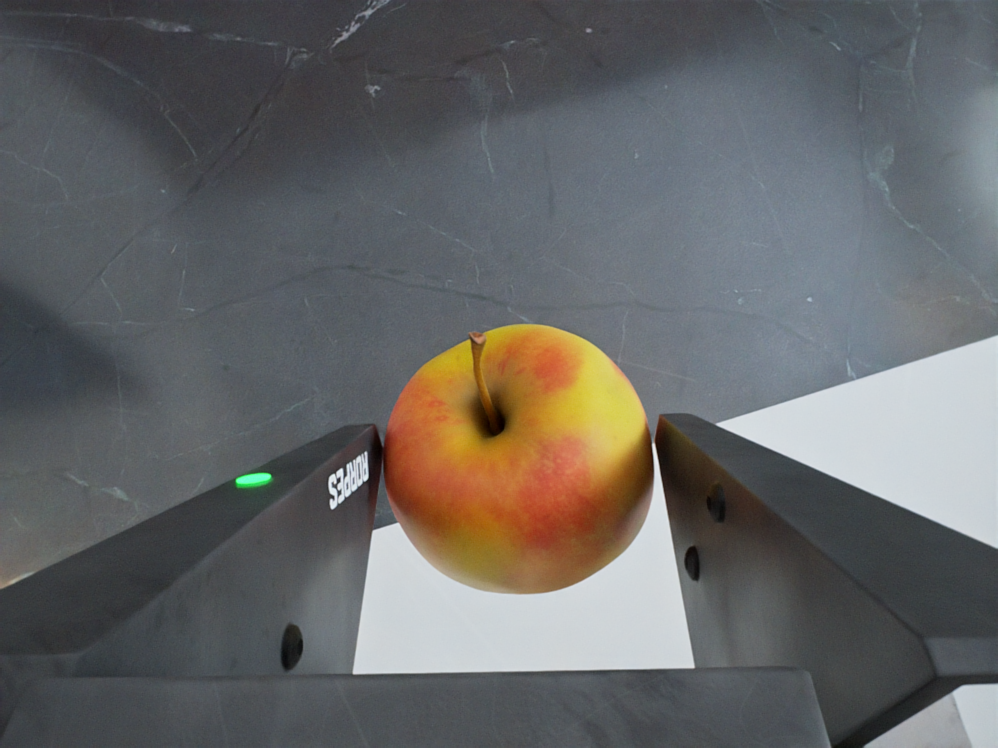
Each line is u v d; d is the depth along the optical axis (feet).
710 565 0.338
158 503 1.109
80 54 1.202
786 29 1.230
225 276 1.157
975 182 1.200
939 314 1.169
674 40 1.224
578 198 1.184
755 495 0.265
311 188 1.179
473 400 0.452
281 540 0.289
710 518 0.335
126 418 1.125
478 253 1.169
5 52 1.201
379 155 1.188
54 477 1.112
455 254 1.169
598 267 1.170
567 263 1.170
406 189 1.181
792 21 1.232
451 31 1.219
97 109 1.190
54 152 1.180
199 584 0.218
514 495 0.398
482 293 1.161
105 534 1.102
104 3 1.215
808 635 0.217
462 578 0.442
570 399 0.416
